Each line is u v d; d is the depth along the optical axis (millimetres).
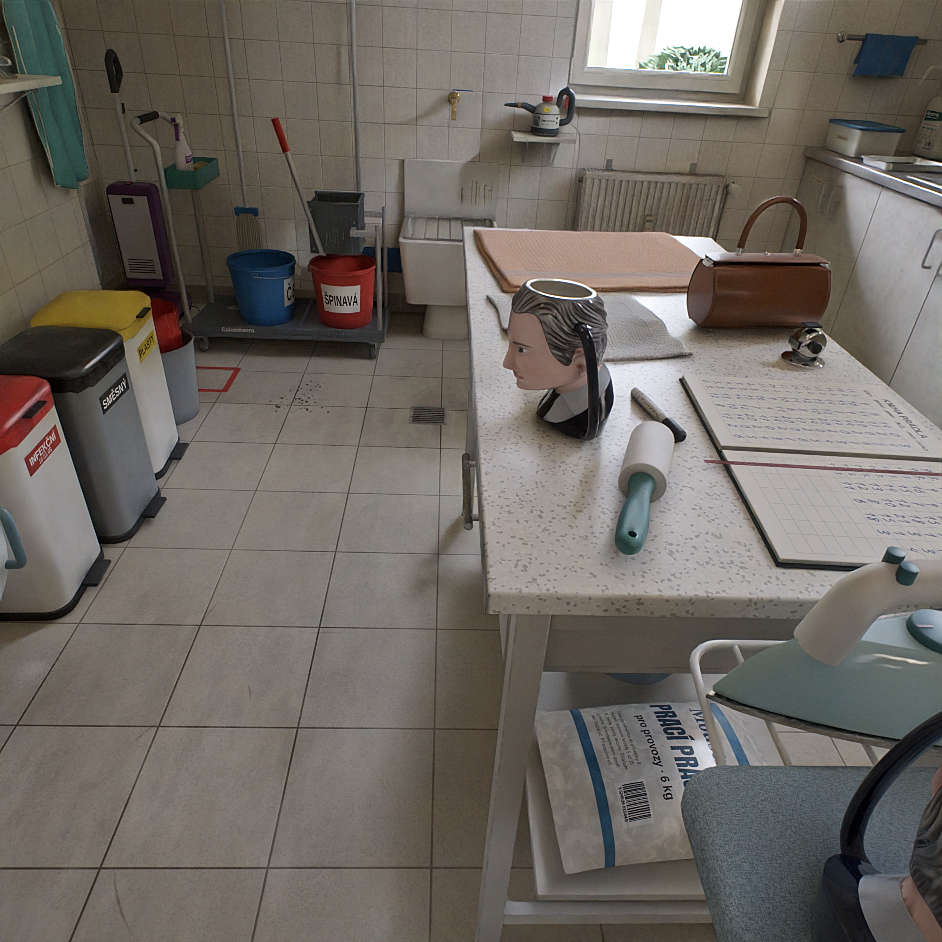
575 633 742
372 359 3146
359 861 1277
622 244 1634
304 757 1449
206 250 3473
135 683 1585
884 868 414
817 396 981
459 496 2274
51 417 1654
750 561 681
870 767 474
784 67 3096
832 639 480
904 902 317
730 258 1139
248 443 2484
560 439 864
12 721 1486
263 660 1660
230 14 2931
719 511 750
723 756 494
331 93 3104
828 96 3165
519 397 956
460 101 3136
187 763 1424
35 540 1613
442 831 1332
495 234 1644
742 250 1144
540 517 725
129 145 3199
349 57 3029
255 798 1369
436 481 2341
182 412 2551
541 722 1257
